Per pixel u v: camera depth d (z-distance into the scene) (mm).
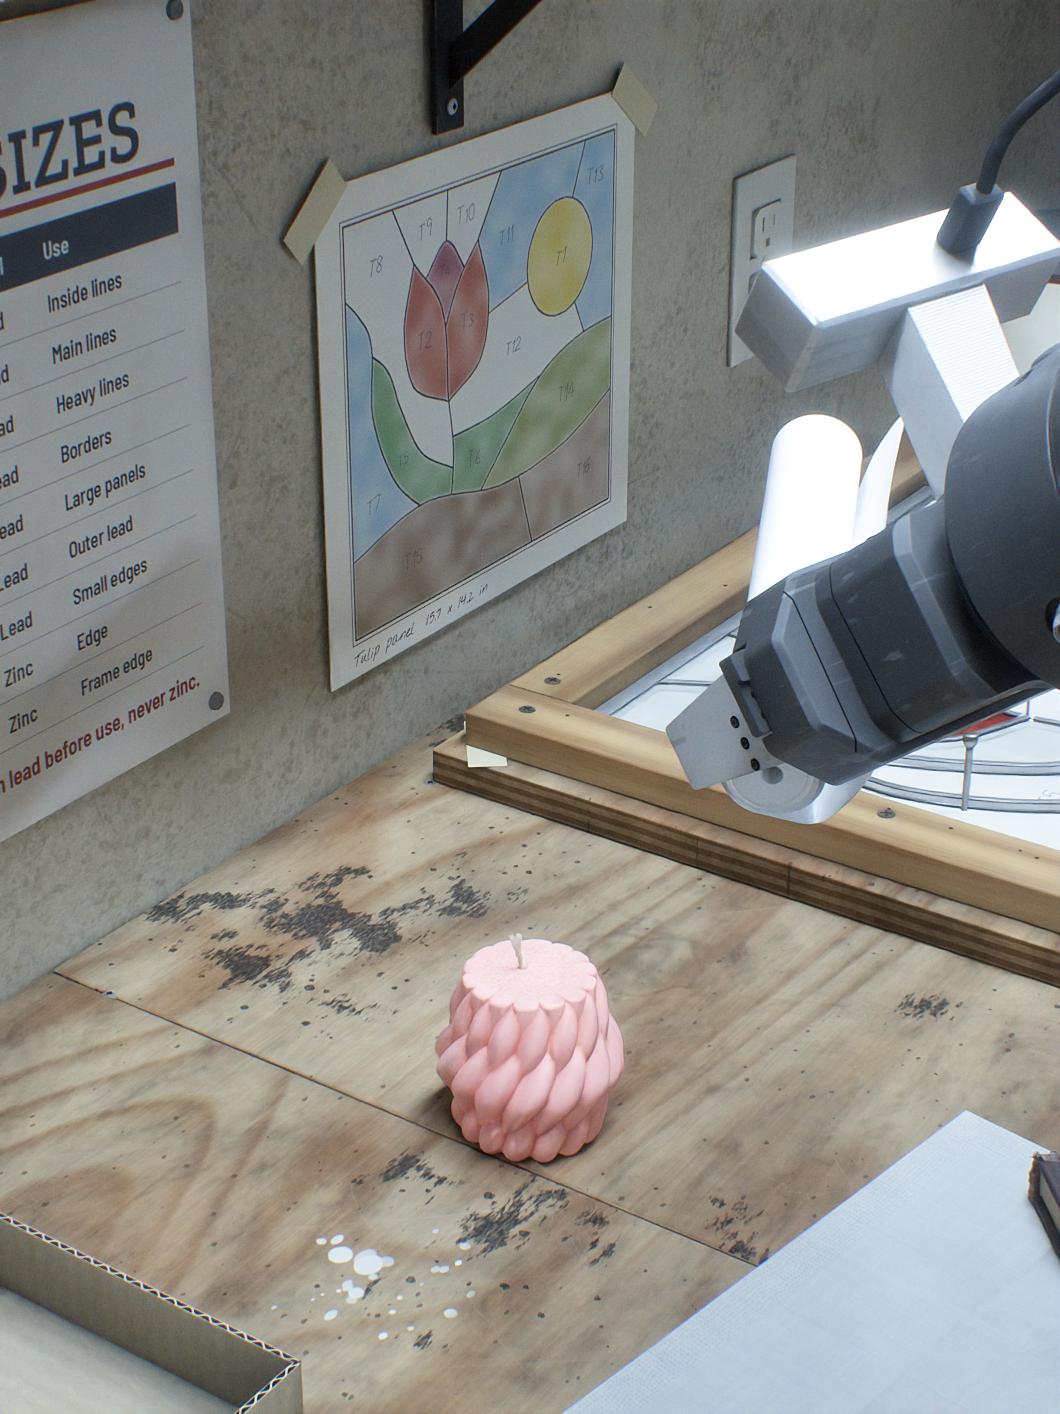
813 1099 1002
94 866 1101
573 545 1370
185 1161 964
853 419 1641
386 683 1258
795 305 614
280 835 1196
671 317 1405
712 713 694
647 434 1416
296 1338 873
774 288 618
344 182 1118
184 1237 923
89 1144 974
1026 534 574
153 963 1093
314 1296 893
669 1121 989
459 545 1274
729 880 1158
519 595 1344
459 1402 844
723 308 1453
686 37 1342
